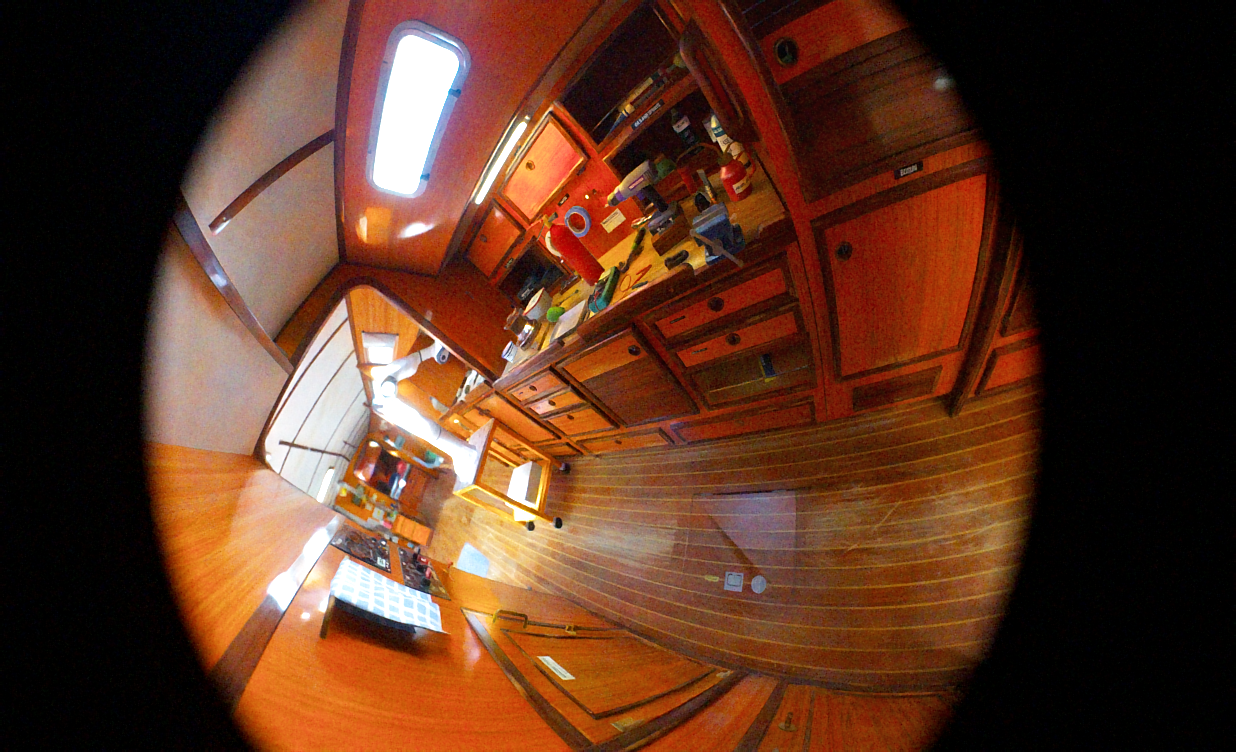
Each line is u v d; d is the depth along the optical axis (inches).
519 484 72.81
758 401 34.33
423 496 232.99
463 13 11.38
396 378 52.35
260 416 21.07
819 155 11.23
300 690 4.35
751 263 20.24
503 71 17.72
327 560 15.99
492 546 93.23
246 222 11.01
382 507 158.62
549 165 32.81
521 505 63.64
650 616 41.89
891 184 9.72
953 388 16.79
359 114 15.61
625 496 60.38
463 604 26.72
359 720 5.32
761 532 35.77
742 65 9.54
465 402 66.54
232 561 6.14
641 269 29.25
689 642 34.82
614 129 27.14
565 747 9.63
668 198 32.50
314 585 11.51
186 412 7.31
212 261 6.72
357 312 49.46
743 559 35.86
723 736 11.79
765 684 21.03
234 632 3.46
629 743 10.47
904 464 22.48
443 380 77.30
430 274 46.42
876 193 10.83
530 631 26.35
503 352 54.66
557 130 28.36
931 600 13.09
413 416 54.81
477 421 77.04
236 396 14.75
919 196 8.57
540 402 52.74
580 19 14.09
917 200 8.85
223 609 3.64
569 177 33.52
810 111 9.53
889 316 16.48
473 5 11.01
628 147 33.24
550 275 54.39
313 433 62.81
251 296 16.31
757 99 10.78
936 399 20.58
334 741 3.65
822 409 30.68
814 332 22.62
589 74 29.35
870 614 18.72
